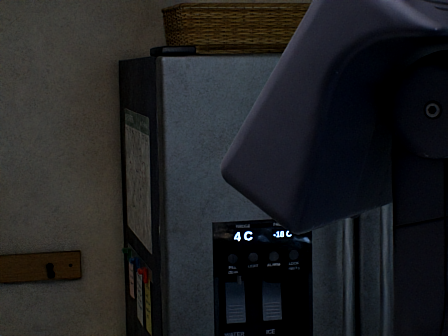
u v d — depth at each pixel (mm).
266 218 2229
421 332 538
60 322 2909
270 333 2366
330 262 2273
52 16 2830
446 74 506
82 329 2925
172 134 2165
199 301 2210
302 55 487
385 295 2243
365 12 468
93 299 2925
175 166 2172
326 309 2280
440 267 539
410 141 519
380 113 553
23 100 2832
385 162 586
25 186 2853
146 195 2410
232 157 513
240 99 2193
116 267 2933
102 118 2887
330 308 2282
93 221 2906
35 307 2889
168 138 2164
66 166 2875
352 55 476
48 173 2865
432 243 540
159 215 2261
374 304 2306
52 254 2867
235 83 2187
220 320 2335
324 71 482
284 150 496
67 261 2878
